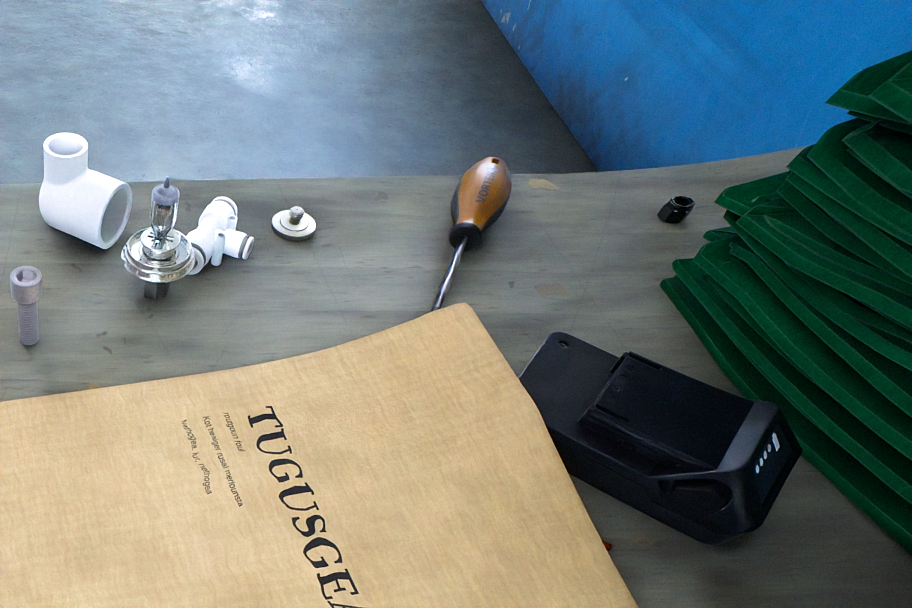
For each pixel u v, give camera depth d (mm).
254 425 449
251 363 481
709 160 1628
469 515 411
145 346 489
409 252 540
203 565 398
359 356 467
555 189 581
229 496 422
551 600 387
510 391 431
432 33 2279
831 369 430
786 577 403
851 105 424
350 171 1902
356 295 515
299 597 389
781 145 1511
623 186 583
